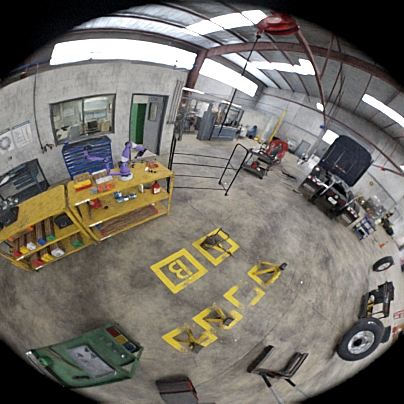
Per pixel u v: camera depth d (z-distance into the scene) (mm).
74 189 1073
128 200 1666
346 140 3540
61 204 906
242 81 6935
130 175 1335
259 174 3997
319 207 3901
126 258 1580
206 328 1095
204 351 826
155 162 1721
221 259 1876
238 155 5428
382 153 3847
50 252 1105
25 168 1081
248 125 9882
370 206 6663
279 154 4977
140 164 1619
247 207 2878
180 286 1477
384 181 4716
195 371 548
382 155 3967
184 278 1569
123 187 1255
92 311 915
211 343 930
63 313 709
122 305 1112
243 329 1109
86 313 862
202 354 787
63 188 1043
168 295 1357
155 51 2429
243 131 9953
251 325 1157
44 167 1711
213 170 3793
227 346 900
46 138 1329
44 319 472
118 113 2066
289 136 10306
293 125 9318
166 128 3219
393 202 4300
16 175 969
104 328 585
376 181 5467
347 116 4809
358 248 2774
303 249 2303
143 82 1682
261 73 5402
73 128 3936
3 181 769
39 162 1537
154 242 1860
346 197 2996
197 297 1405
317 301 1425
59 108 2440
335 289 1602
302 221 2997
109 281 1286
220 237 2166
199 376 475
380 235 4706
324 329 926
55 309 689
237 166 4431
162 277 1516
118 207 1547
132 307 1130
